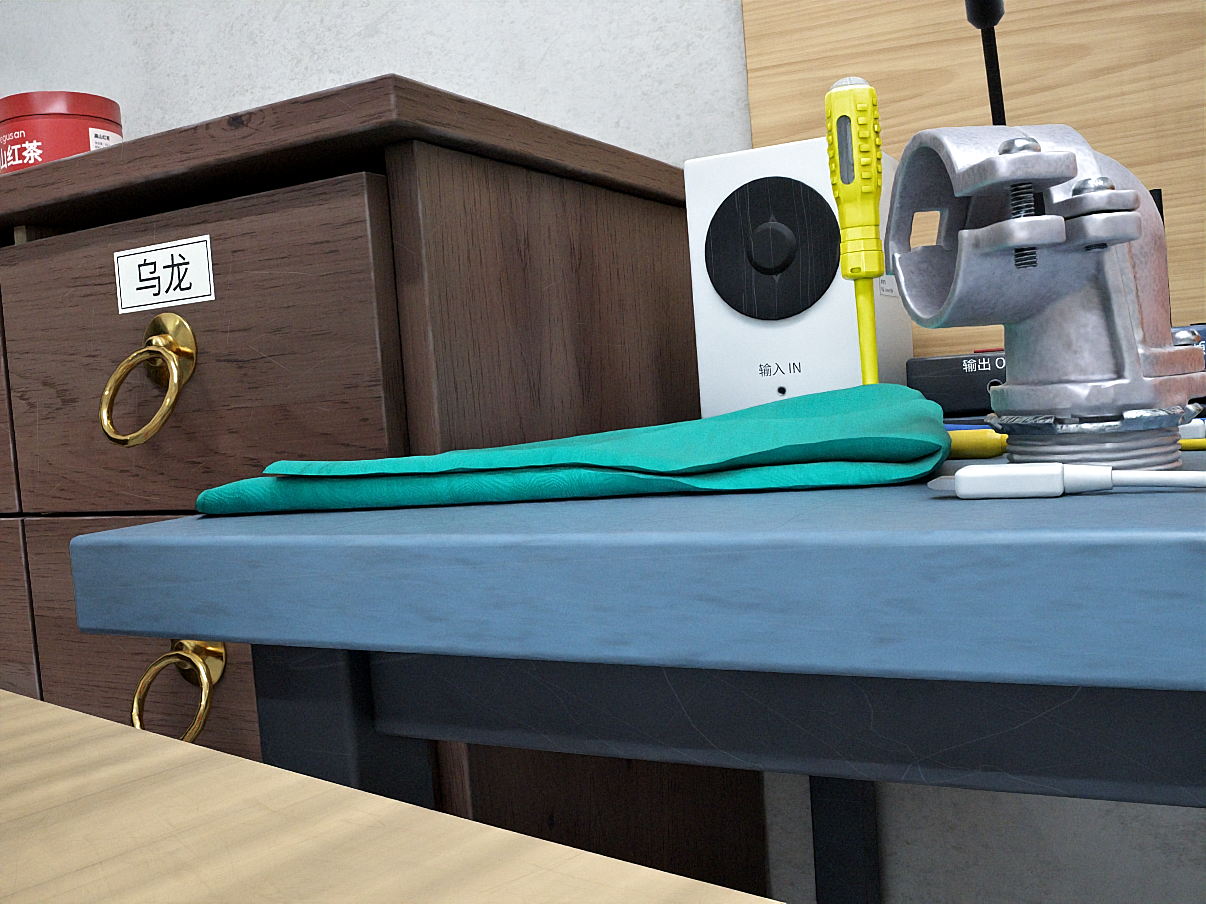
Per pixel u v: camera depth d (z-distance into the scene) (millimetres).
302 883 153
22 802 194
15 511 693
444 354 567
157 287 617
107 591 332
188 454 617
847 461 312
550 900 143
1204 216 742
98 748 224
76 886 157
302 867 159
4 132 1068
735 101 905
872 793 859
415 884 151
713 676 298
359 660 350
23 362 677
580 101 969
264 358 586
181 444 619
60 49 1269
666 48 929
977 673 218
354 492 349
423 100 539
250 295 587
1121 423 272
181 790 195
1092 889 828
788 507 277
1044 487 255
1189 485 246
